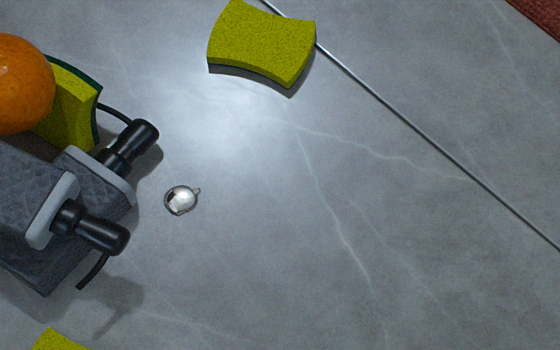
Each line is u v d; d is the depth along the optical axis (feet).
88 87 3.857
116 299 3.980
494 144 4.093
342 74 4.158
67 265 3.902
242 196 4.059
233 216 4.043
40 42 4.197
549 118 4.113
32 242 3.609
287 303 3.971
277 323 3.956
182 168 4.084
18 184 3.599
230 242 4.022
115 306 3.975
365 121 4.117
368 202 4.050
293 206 4.049
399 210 4.042
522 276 3.985
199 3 4.225
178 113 4.130
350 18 4.206
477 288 3.977
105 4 4.228
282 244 4.018
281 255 4.010
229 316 3.963
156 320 3.962
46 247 3.794
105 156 3.922
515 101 4.129
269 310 3.967
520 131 4.103
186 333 3.951
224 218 4.041
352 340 3.940
